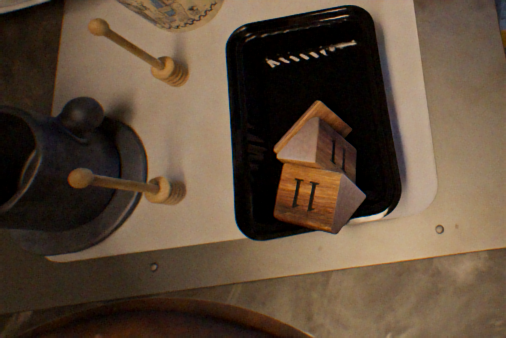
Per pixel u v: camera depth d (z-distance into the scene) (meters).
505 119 0.409
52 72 0.445
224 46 0.441
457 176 0.396
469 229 0.382
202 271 0.383
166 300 0.380
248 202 0.363
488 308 0.367
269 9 0.451
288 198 0.349
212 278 0.381
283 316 0.373
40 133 0.334
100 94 0.432
